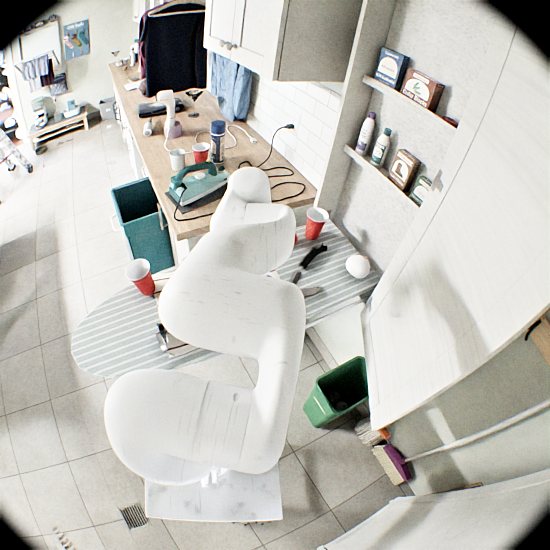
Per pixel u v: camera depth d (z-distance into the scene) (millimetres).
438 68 634
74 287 1999
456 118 672
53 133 3182
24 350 1649
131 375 272
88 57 2857
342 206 1281
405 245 832
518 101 350
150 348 875
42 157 2997
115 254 2215
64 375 1619
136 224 1472
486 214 489
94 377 1653
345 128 975
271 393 267
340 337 1680
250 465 251
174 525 1230
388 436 1412
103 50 2899
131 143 2352
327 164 1080
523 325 378
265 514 666
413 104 718
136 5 2154
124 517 1212
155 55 1576
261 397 274
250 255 383
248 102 1551
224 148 1401
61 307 1890
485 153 475
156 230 1592
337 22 717
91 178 2756
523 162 372
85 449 1385
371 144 1003
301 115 1281
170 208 1224
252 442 249
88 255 2181
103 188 2668
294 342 282
